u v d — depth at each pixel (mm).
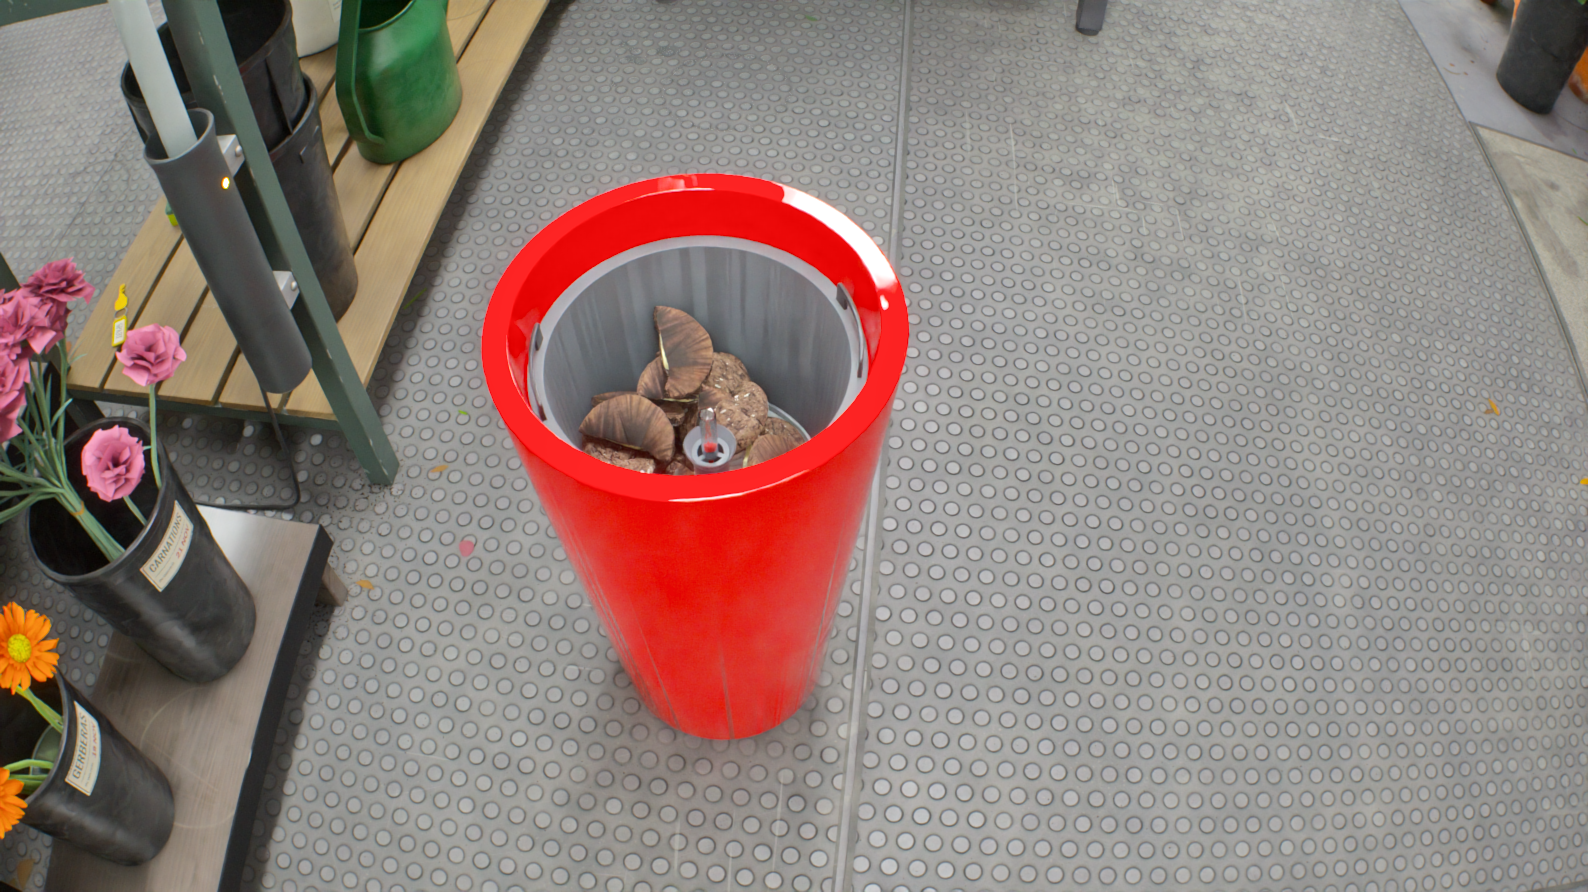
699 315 892
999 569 1231
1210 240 1562
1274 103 1795
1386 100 1847
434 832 1032
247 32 1037
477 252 1513
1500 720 1100
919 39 1837
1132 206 1597
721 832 1051
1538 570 1227
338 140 1459
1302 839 1032
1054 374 1398
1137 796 1070
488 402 1357
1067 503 1284
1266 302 1492
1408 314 1496
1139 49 1862
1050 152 1663
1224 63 1860
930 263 1507
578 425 862
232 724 963
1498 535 1261
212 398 1181
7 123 1793
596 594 853
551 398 777
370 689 1122
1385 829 1031
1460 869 991
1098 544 1252
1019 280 1494
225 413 1197
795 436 931
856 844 1042
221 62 762
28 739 798
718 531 687
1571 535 1260
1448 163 1744
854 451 693
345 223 1353
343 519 1249
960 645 1175
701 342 866
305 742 1078
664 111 1704
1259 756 1093
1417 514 1281
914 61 1795
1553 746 1072
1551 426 1378
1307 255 1557
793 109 1711
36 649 593
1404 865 1002
